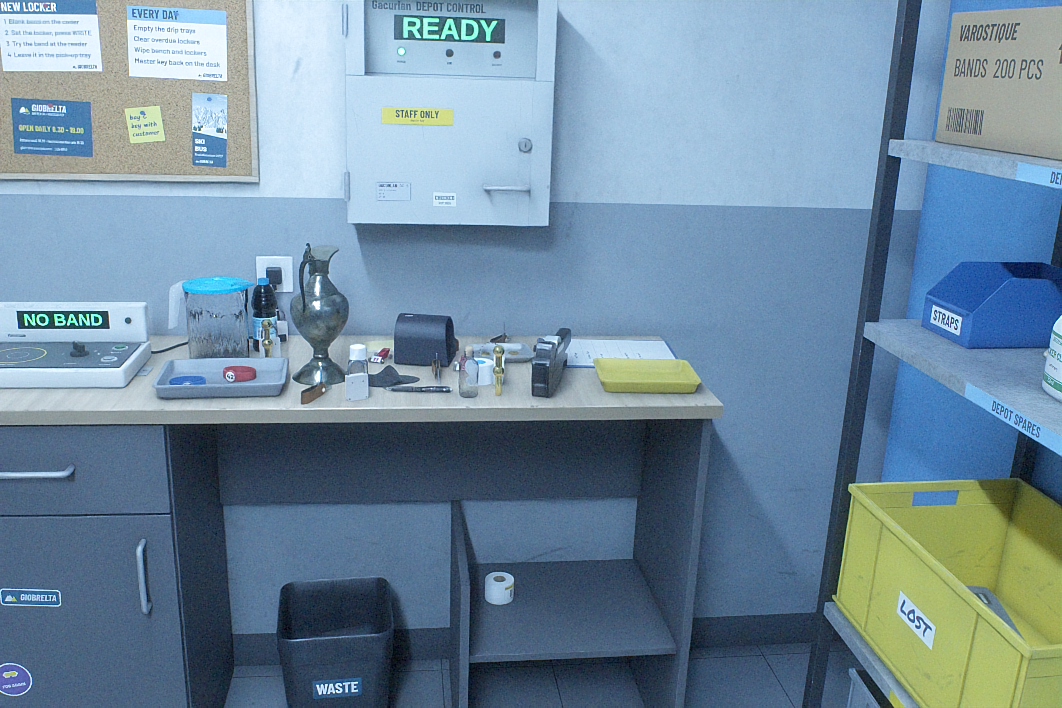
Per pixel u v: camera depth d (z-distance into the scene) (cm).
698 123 228.5
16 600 188.1
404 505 247.5
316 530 246.5
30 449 179.8
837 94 230.5
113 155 212.5
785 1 222.7
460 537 224.4
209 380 195.4
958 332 167.7
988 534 197.5
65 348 199.7
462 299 233.7
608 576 245.5
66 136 210.0
